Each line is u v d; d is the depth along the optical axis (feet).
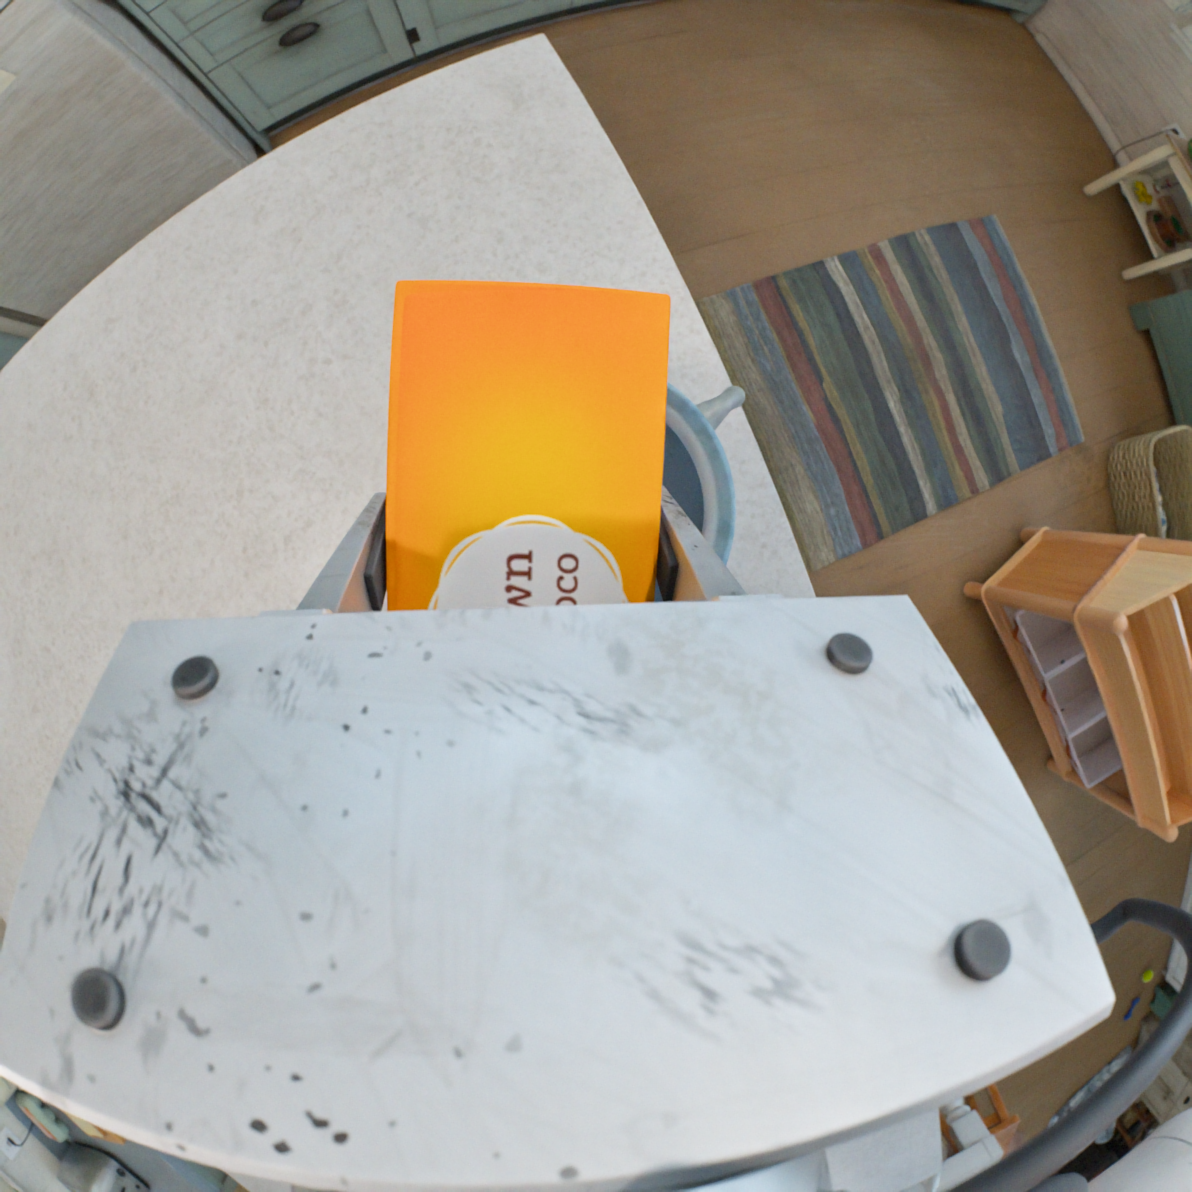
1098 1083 6.208
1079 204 4.082
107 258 3.578
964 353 4.377
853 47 3.862
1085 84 3.472
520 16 3.489
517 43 1.443
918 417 4.481
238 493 1.682
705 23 3.853
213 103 3.097
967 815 0.180
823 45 3.871
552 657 0.228
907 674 0.229
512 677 0.220
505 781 0.187
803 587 1.750
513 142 1.516
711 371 1.645
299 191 1.523
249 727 0.195
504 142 1.515
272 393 1.634
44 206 2.502
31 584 1.712
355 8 2.758
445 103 1.483
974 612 4.777
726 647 0.236
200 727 0.192
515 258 1.583
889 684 0.224
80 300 1.545
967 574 4.721
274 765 0.184
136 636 0.222
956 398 4.448
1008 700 4.921
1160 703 3.322
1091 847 5.258
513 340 0.387
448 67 1.456
